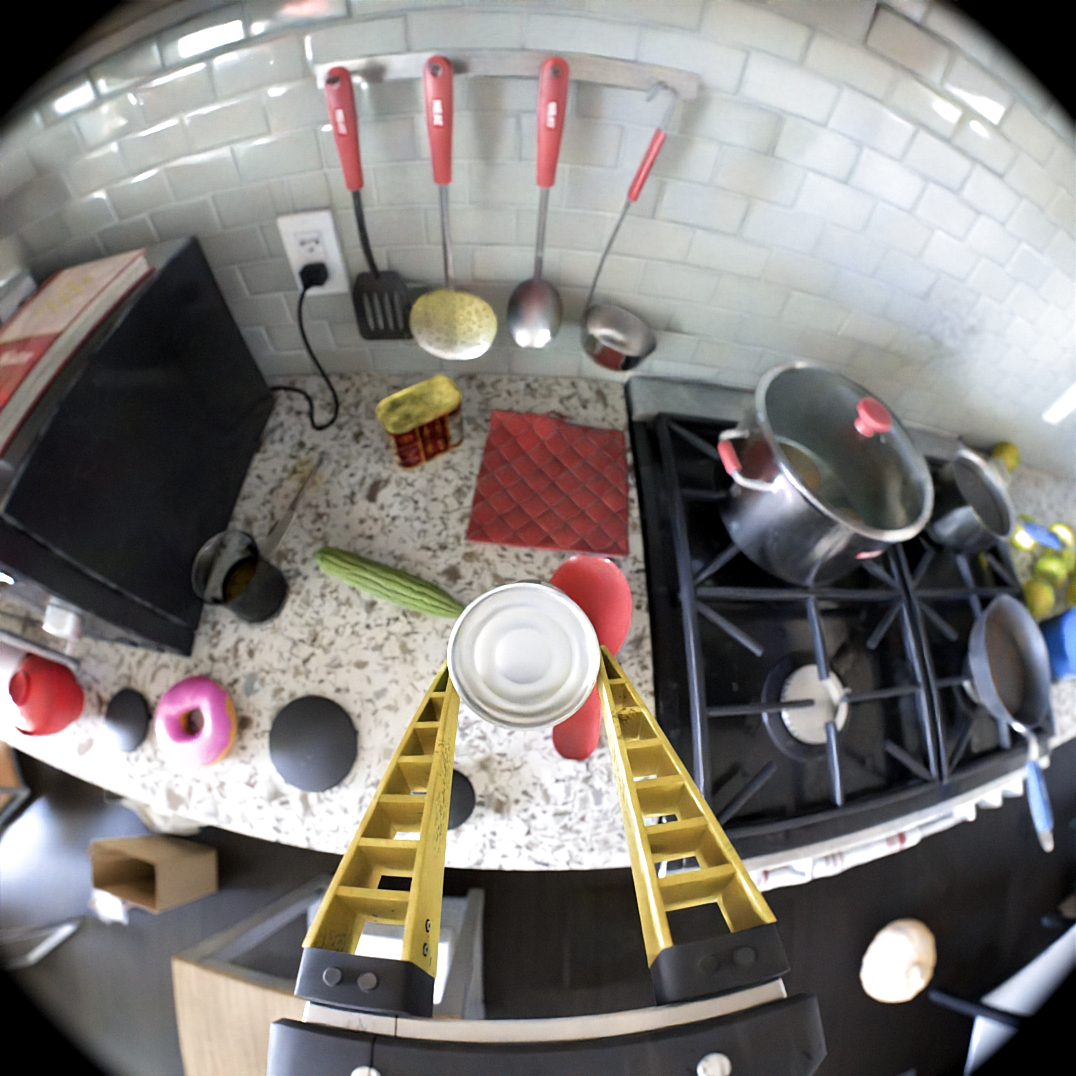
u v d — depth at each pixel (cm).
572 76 27.1
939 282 39.9
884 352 52.9
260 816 35.7
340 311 52.1
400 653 45.0
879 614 51.6
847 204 34.8
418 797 11.2
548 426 56.9
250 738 39.2
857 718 45.1
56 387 22.3
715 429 59.4
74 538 24.7
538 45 24.8
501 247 45.2
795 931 97.3
